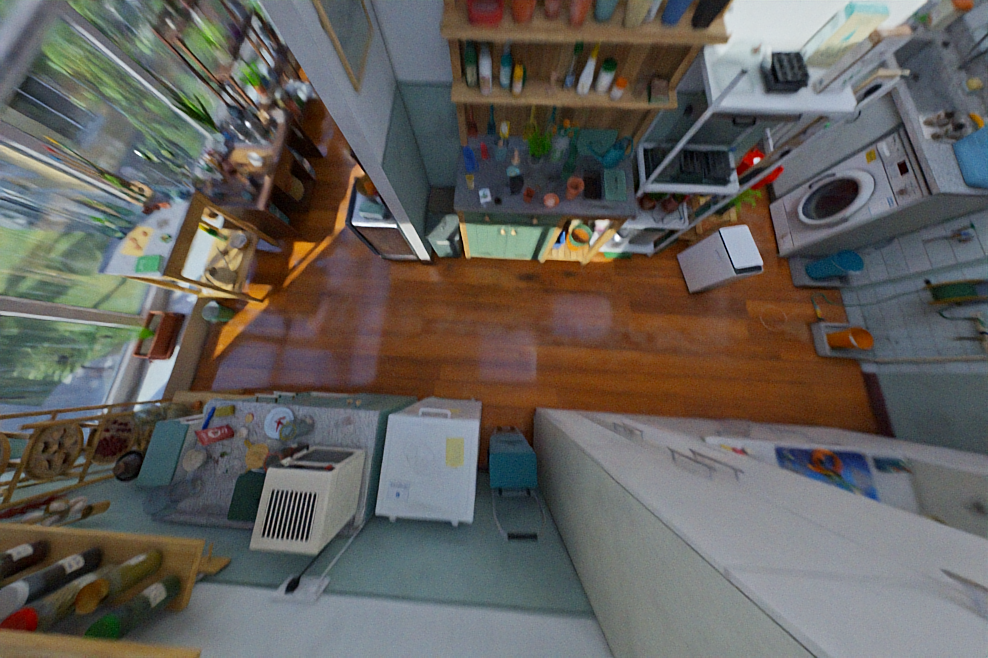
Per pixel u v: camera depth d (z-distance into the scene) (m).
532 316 2.295
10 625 0.625
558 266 2.404
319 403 1.497
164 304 2.170
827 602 0.357
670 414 2.089
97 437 1.426
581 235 2.233
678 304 2.304
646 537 0.608
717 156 1.533
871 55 0.939
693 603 0.467
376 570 0.968
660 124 1.530
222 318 2.243
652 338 2.236
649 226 1.938
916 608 0.356
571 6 0.957
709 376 2.155
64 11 1.597
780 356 2.186
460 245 2.306
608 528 0.788
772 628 0.342
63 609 0.677
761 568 0.414
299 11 0.716
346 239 2.498
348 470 1.100
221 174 2.065
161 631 0.713
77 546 0.808
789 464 1.226
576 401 2.121
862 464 1.222
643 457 0.950
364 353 2.236
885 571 0.426
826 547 0.481
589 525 0.925
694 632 0.462
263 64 2.812
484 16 0.975
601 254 2.428
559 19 1.021
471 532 1.225
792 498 0.683
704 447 1.163
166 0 1.793
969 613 0.354
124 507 1.243
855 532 0.538
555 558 1.090
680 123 1.516
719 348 2.208
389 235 1.952
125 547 0.806
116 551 0.804
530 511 1.440
